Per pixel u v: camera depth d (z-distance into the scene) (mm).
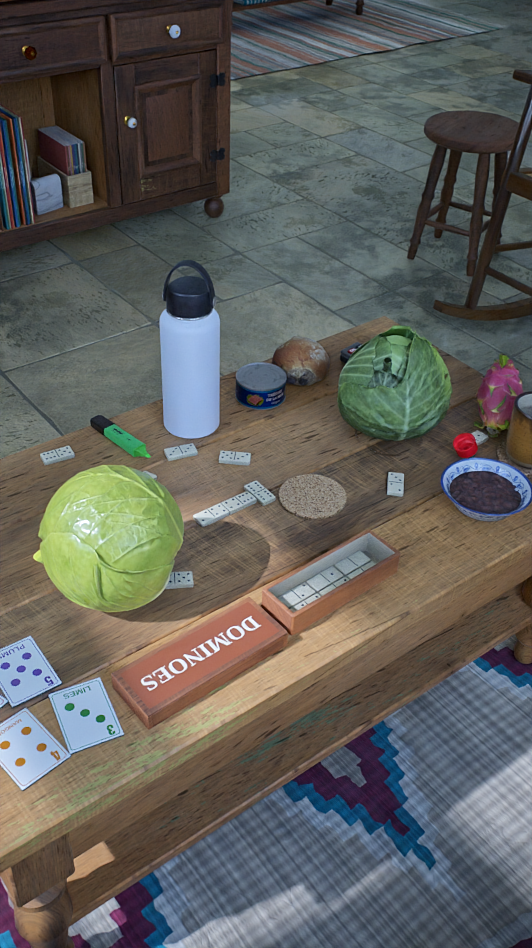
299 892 1388
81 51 2649
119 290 2849
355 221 3299
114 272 2941
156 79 2856
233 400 1589
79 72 2863
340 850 1442
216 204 3247
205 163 3120
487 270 2520
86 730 1058
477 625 1609
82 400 2383
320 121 4124
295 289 2888
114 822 1124
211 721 1076
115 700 1095
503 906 1381
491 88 4570
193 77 2921
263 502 1370
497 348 2644
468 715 1646
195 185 3141
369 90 4494
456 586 1262
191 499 1383
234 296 2844
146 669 1100
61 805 988
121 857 1263
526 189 2357
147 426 1523
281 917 1358
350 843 1451
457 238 3212
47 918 1143
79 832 1089
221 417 1549
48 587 1235
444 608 1374
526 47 5177
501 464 1403
